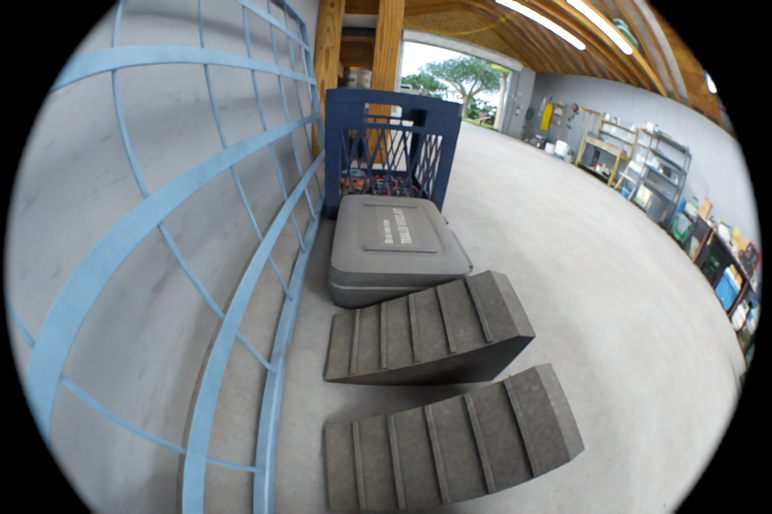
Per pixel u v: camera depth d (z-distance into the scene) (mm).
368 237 331
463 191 748
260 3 165
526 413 134
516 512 119
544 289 392
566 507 103
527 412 134
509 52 4449
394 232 347
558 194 1038
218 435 164
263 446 158
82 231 60
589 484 116
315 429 195
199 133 187
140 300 130
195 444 82
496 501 135
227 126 244
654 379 205
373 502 125
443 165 442
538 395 138
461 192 736
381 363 219
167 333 165
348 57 873
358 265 279
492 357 205
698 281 713
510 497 136
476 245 484
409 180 462
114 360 86
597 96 2903
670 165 1574
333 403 220
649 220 1905
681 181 1394
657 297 417
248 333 270
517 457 113
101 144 58
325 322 301
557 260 483
